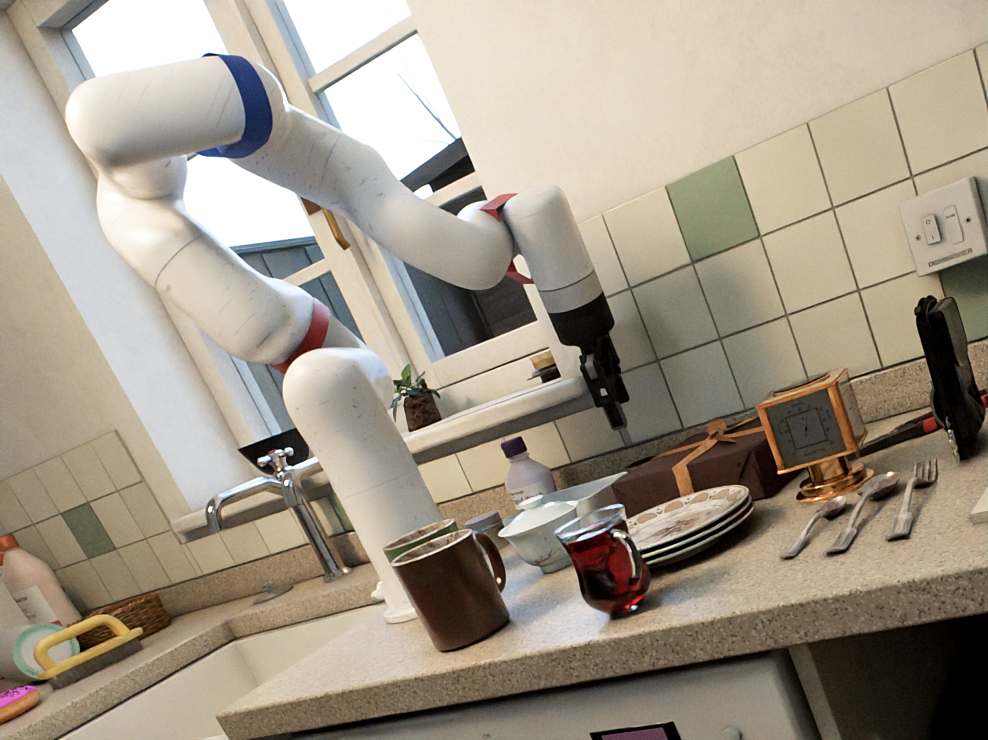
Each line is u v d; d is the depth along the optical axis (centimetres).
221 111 93.4
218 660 159.8
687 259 124.5
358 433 104.9
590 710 83.0
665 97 117.5
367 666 97.0
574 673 80.7
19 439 187.8
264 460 153.7
